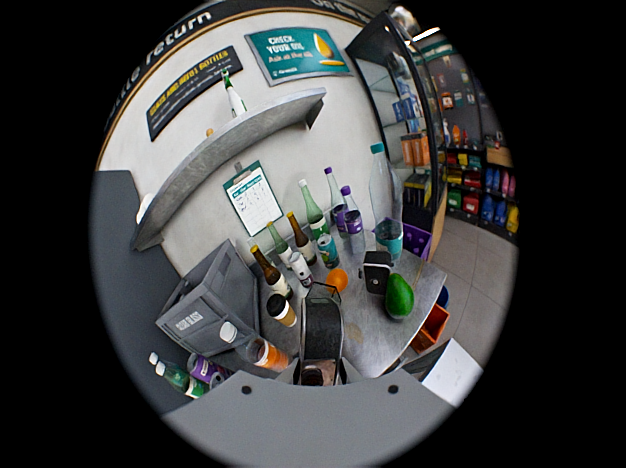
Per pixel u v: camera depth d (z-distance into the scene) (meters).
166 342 0.174
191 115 0.295
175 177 0.213
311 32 0.287
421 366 0.148
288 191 0.578
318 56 0.377
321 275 0.445
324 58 0.389
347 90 0.506
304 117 0.456
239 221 0.532
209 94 0.296
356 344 0.209
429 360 0.112
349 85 0.497
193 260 0.481
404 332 0.165
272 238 0.613
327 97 0.492
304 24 0.249
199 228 0.463
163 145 0.268
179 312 0.206
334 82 0.470
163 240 0.366
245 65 0.302
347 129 0.584
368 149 0.667
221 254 0.371
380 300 0.261
